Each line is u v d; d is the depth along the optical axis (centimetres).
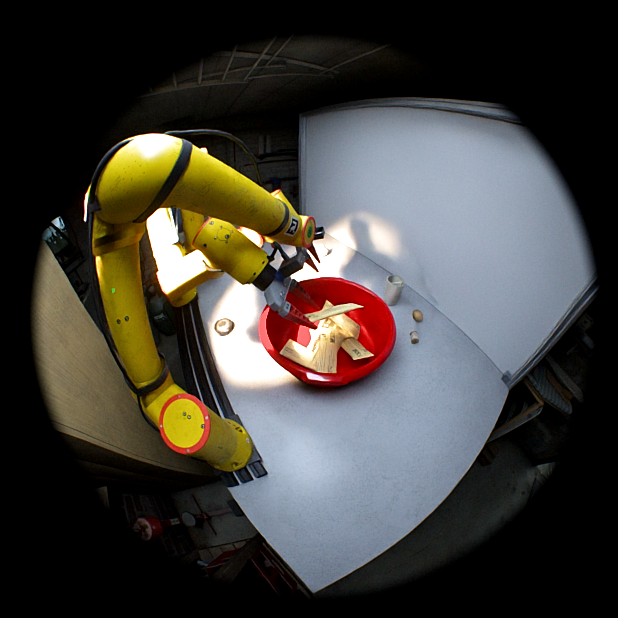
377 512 30.0
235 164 158.3
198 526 57.4
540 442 58.0
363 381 59.2
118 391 40.7
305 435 47.6
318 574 15.2
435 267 74.9
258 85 54.3
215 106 72.2
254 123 134.3
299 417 51.2
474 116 21.3
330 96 84.9
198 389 54.6
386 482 36.7
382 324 62.4
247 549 37.8
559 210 15.8
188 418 26.1
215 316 77.0
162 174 10.7
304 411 52.5
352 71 39.5
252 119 128.6
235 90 54.2
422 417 49.4
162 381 28.8
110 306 17.8
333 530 26.8
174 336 182.2
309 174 116.5
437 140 40.9
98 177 6.1
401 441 45.0
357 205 97.4
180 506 65.9
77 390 18.7
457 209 53.2
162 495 62.0
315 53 25.8
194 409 27.5
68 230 62.4
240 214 25.1
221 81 27.7
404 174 64.4
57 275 17.3
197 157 12.9
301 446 45.3
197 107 61.2
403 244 84.8
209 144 127.4
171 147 9.6
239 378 58.8
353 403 54.2
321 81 55.5
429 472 36.4
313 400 54.9
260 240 48.0
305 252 62.1
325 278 71.0
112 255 15.4
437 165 49.0
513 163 21.7
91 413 20.8
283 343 68.3
